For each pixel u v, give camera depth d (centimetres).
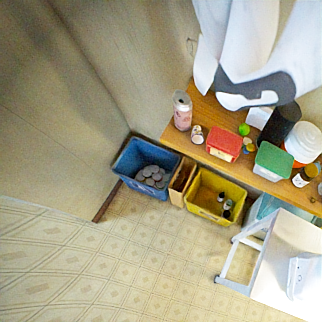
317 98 67.5
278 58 32.3
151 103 94.6
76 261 116.2
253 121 76.3
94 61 92.7
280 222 70.2
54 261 114.4
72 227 119.4
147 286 124.5
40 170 85.7
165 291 127.4
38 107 82.0
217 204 152.9
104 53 87.3
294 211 104.0
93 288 115.4
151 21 70.9
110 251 122.0
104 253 120.7
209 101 75.0
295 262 67.3
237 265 147.5
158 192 120.9
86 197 105.8
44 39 84.1
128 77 89.2
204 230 145.2
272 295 62.8
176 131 67.4
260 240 158.7
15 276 111.5
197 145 68.8
